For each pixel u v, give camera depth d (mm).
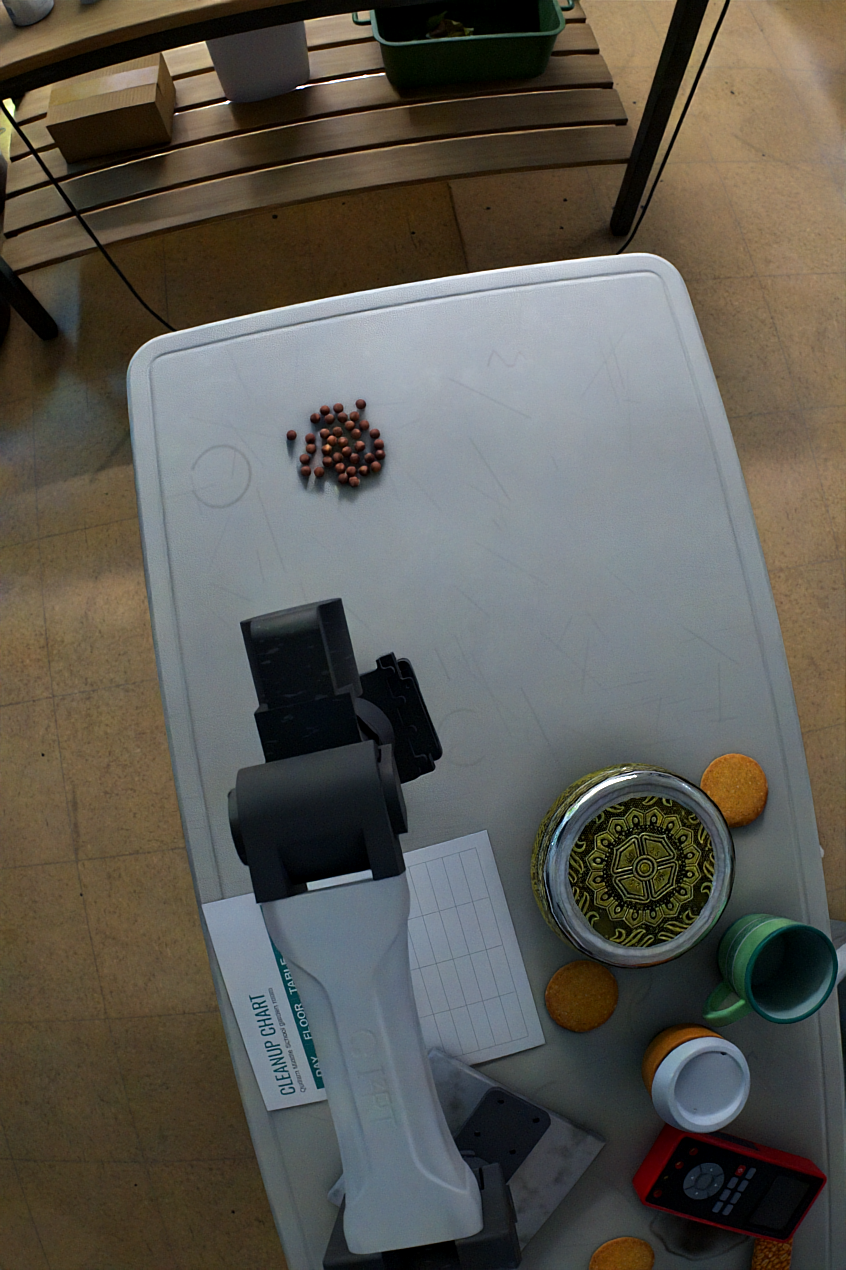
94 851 1540
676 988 786
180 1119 1465
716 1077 664
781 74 1761
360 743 417
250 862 387
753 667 827
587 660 831
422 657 835
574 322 879
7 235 1475
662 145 1725
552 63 1494
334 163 1464
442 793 817
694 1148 719
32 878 1534
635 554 844
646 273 888
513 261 1685
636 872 721
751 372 1644
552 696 827
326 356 879
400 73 1434
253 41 1340
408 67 1416
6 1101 1470
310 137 1474
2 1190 1439
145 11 894
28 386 1671
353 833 389
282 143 1474
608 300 883
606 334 877
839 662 1562
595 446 860
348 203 1712
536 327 879
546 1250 747
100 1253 1419
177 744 828
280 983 793
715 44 1774
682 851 723
